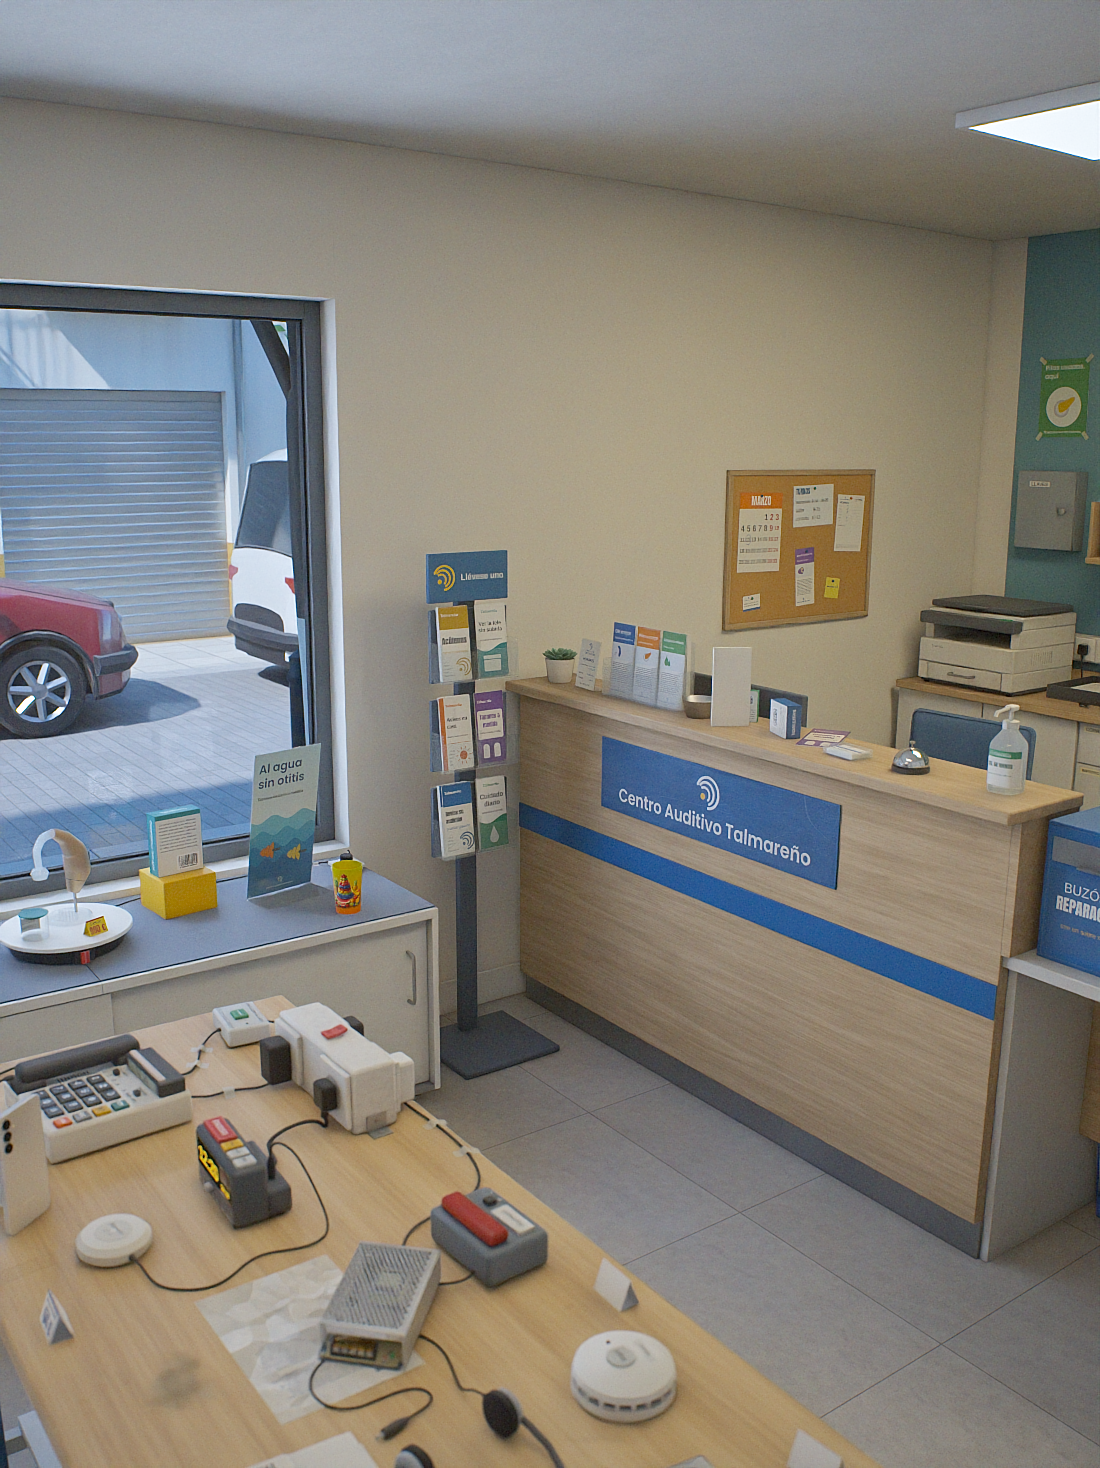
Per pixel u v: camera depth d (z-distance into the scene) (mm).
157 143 3229
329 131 3402
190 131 3270
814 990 3216
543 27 2541
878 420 4924
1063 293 4915
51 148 3087
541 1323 1448
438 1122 1887
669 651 3635
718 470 4502
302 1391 1336
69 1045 2956
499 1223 1529
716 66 2799
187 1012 3137
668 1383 1312
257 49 2676
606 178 4015
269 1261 1557
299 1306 1474
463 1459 1245
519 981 4381
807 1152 3338
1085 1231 3024
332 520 3750
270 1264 1551
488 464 3963
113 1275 1524
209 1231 1616
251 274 3432
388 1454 1251
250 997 3230
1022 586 5232
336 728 3892
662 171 3904
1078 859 2631
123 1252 1538
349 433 3680
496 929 4300
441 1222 1570
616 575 4326
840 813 3074
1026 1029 2821
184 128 3260
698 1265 2914
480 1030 4062
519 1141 3447
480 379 3894
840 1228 3052
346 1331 1381
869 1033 3082
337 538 3738
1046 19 2432
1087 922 2635
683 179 4020
